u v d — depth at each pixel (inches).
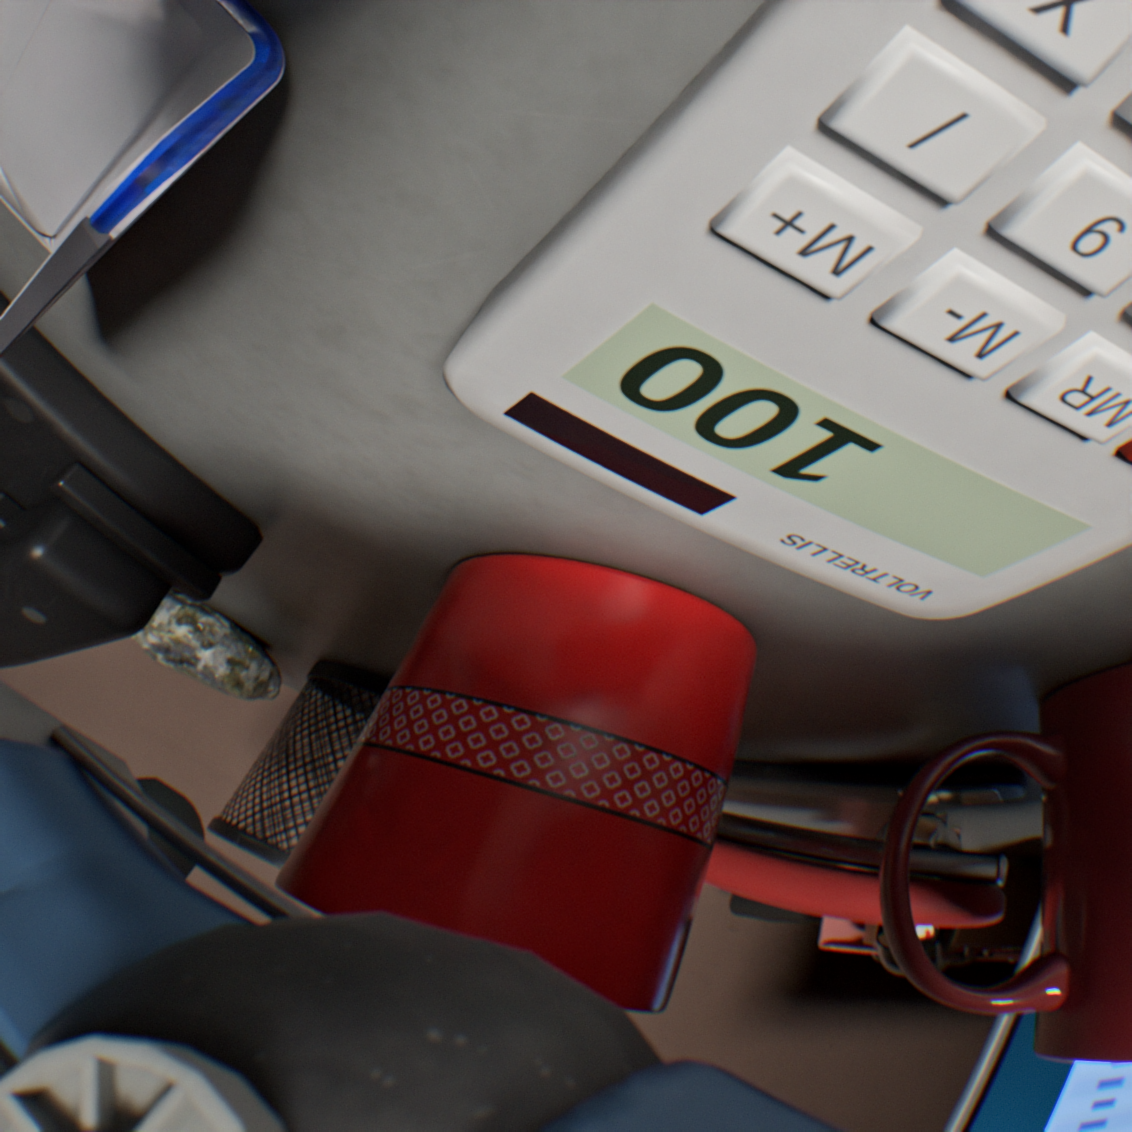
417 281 4.62
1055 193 2.41
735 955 9.89
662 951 2.53
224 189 4.90
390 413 5.40
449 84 3.93
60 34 4.39
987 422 2.92
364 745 4.17
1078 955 2.10
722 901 11.36
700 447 3.42
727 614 5.26
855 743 6.23
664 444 3.49
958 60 2.46
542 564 5.54
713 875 5.62
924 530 3.24
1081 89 2.36
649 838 3.25
